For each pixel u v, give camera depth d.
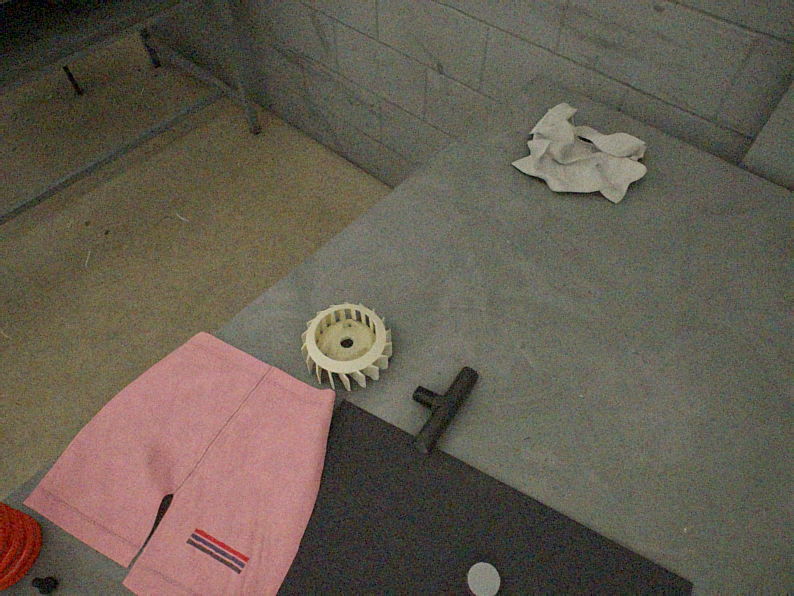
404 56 1.737
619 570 0.674
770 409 0.794
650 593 0.660
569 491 0.731
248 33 2.249
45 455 1.637
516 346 0.854
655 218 1.001
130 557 0.687
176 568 0.680
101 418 0.790
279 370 0.825
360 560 0.682
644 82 1.275
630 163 1.047
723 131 1.225
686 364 0.835
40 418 1.701
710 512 0.716
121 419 0.788
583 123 1.151
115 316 1.909
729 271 0.933
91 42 1.724
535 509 0.714
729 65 1.136
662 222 0.996
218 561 0.682
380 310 0.893
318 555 0.685
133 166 2.330
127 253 2.065
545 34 1.366
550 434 0.775
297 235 2.111
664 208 1.015
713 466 0.749
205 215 2.171
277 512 0.708
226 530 0.704
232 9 2.219
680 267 0.939
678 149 1.104
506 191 1.042
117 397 0.811
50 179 2.287
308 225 2.139
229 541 0.696
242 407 0.790
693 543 0.695
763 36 1.066
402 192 1.042
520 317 0.884
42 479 0.743
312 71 2.115
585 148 1.103
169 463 0.748
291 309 0.895
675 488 0.733
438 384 0.819
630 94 1.315
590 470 0.746
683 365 0.834
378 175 2.255
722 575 0.675
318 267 0.943
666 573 0.672
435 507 0.716
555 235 0.980
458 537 0.696
